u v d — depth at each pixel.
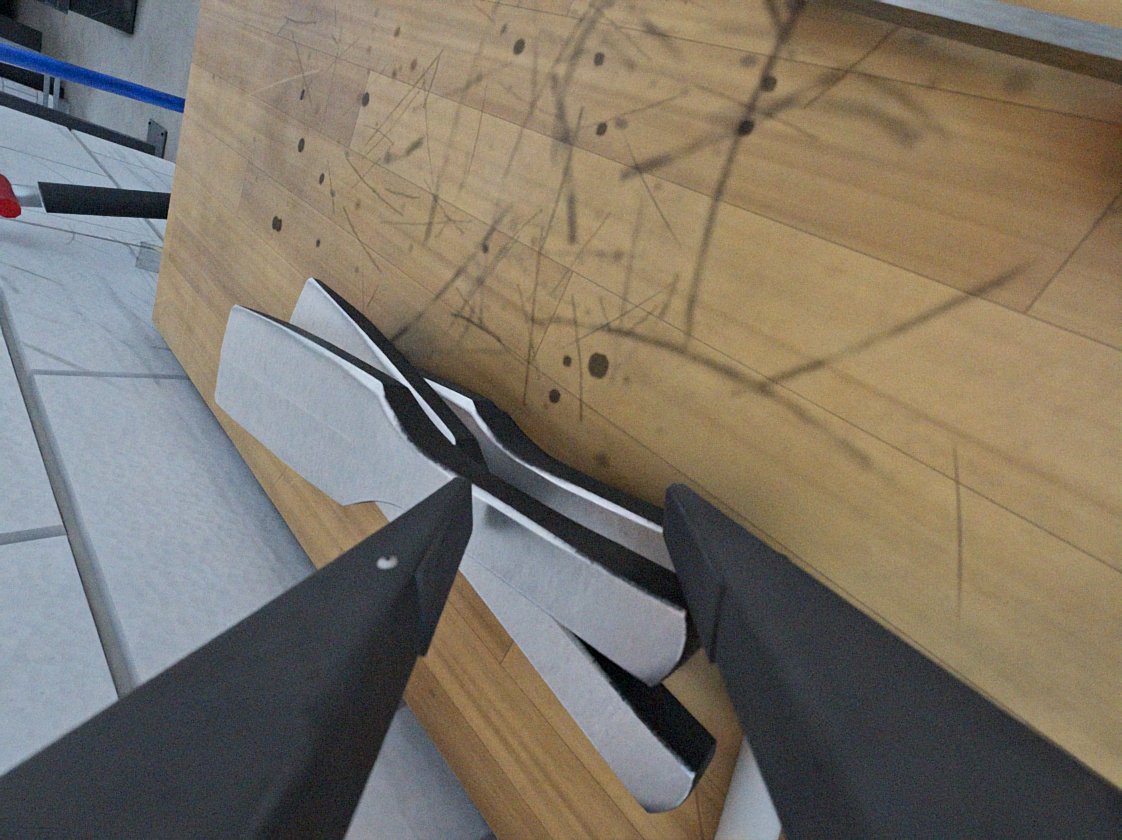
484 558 0.131
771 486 0.156
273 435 0.196
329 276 0.305
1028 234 0.120
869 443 0.140
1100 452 0.114
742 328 0.160
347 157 0.290
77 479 0.324
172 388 0.453
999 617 0.125
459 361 0.239
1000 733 0.053
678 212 0.172
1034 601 0.121
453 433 0.170
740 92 0.158
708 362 0.167
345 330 0.201
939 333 0.130
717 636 0.086
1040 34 0.107
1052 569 0.119
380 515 0.281
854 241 0.141
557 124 0.201
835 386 0.145
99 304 0.523
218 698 0.054
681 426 0.173
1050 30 0.106
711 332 0.166
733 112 0.160
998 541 0.125
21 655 0.229
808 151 0.147
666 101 0.173
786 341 0.153
